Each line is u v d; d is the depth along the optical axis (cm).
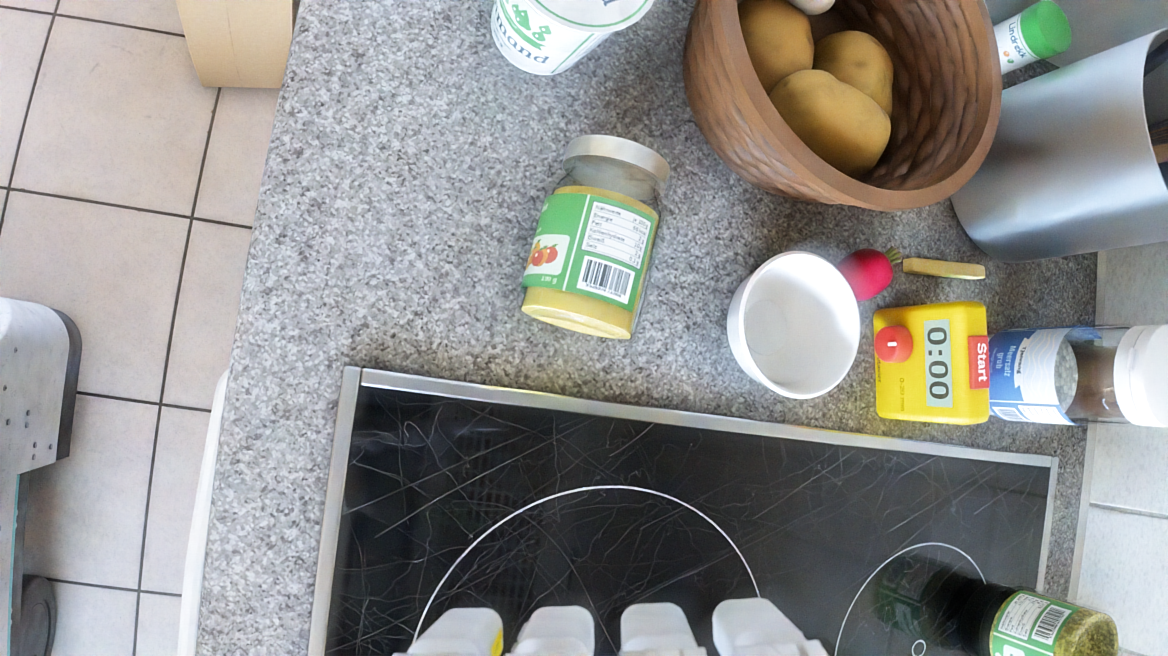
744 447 41.1
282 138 34.1
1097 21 45.5
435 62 36.6
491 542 36.3
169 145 108.5
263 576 33.2
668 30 41.0
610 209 32.9
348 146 35.1
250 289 33.6
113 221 105.6
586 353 38.8
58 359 90.2
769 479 41.6
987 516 47.2
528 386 37.7
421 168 36.3
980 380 37.8
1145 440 47.4
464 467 36.0
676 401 40.3
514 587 36.6
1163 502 45.2
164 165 108.3
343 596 33.9
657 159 34.4
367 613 34.2
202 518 49.6
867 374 44.7
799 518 42.2
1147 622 44.5
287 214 34.1
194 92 109.9
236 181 111.8
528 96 38.2
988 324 48.4
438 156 36.5
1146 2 41.8
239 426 33.1
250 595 33.0
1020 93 42.5
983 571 47.1
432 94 36.5
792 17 37.7
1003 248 46.5
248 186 112.4
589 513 38.0
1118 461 49.3
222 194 111.1
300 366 34.1
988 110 37.4
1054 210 40.6
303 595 33.8
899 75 43.0
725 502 40.6
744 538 40.9
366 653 34.1
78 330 99.4
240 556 32.9
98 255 104.8
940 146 39.3
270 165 34.1
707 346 41.1
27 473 84.0
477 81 37.3
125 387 105.6
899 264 45.8
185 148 109.4
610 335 36.4
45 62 102.2
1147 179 34.2
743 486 41.0
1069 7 44.9
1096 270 52.8
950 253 47.4
